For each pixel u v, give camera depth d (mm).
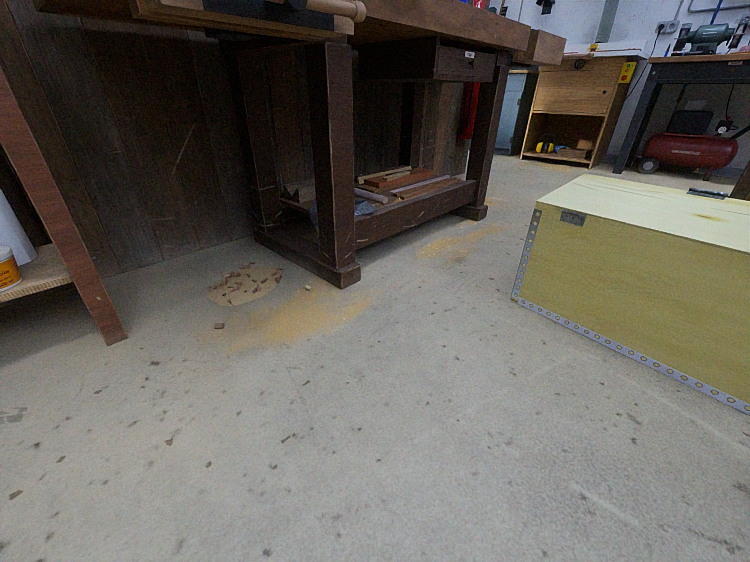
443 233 1605
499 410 716
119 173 1110
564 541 508
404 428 675
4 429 662
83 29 939
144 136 1124
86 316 991
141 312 1012
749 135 2647
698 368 757
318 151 962
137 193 1166
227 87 1256
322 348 881
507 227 1687
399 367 824
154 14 536
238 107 1180
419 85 1749
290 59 1392
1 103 604
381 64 1285
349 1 669
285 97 1434
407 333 939
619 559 489
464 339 920
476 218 1755
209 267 1271
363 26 961
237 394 745
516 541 507
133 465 602
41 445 633
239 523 524
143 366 816
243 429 668
